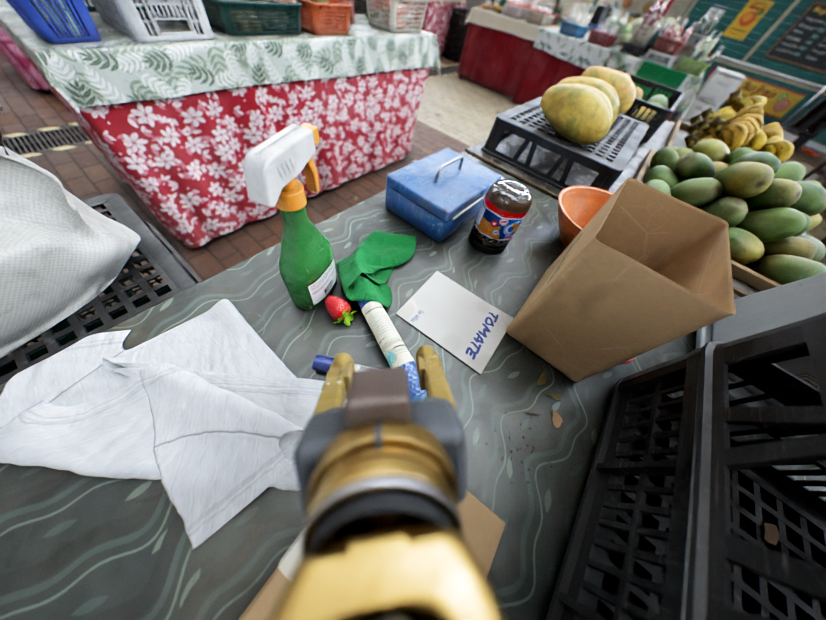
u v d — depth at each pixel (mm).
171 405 272
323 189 1957
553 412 342
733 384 289
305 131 239
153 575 212
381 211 545
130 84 944
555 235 586
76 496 232
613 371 395
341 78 1558
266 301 379
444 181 509
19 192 321
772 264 559
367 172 2198
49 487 232
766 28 5202
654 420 278
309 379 314
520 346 398
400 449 106
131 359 302
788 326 222
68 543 215
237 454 257
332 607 71
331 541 112
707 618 146
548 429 330
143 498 238
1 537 210
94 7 1088
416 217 506
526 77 3827
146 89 980
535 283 484
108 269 402
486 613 68
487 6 3815
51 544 213
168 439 260
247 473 249
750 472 320
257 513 244
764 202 590
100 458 241
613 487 266
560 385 369
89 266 374
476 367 363
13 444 233
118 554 216
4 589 195
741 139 869
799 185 558
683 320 236
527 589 240
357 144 1937
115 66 896
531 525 269
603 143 726
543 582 245
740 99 1085
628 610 184
